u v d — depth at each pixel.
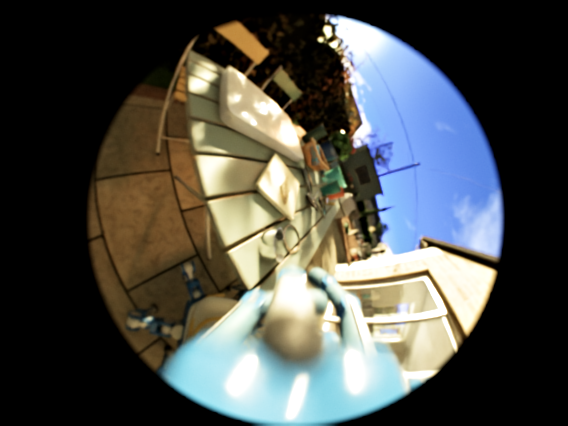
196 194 0.432
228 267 0.769
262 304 0.073
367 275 2.232
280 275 0.071
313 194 0.523
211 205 0.145
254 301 0.073
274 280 0.210
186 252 0.557
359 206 18.940
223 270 0.730
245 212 0.195
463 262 1.010
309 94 1.580
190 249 0.583
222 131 0.178
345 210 2.033
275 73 0.537
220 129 0.174
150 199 0.422
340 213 2.098
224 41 0.398
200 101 0.135
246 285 0.161
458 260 1.118
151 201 0.426
